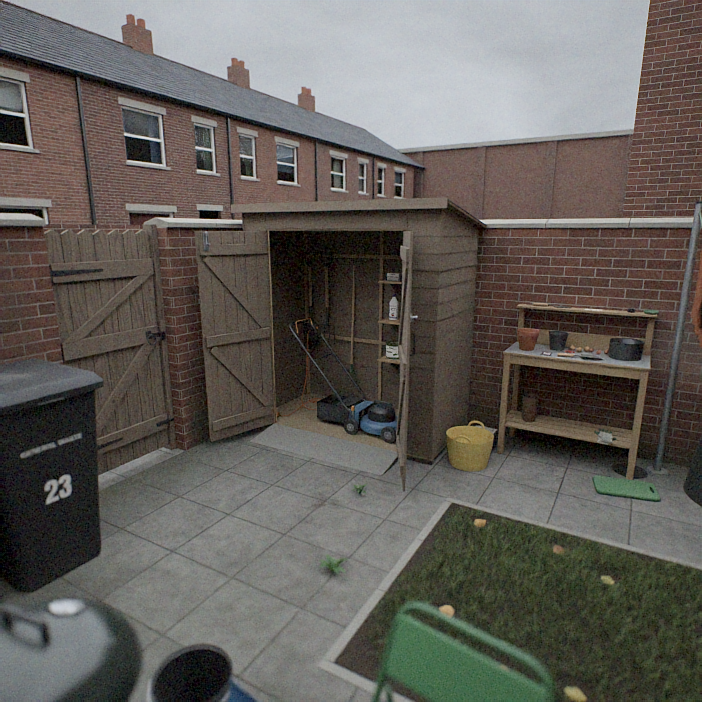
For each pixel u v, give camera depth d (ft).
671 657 7.095
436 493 11.562
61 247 10.625
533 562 8.975
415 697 6.483
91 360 11.524
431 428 12.673
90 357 11.494
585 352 12.879
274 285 15.805
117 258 11.776
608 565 8.898
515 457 13.407
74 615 4.152
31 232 9.693
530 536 9.621
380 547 9.586
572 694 6.497
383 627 7.628
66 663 3.742
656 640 7.322
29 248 9.697
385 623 7.680
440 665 4.243
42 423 7.973
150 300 12.707
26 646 3.789
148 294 12.634
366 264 15.929
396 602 8.123
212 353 13.284
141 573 8.852
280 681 6.731
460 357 14.025
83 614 4.193
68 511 8.627
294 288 16.714
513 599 8.211
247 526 10.264
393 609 7.992
